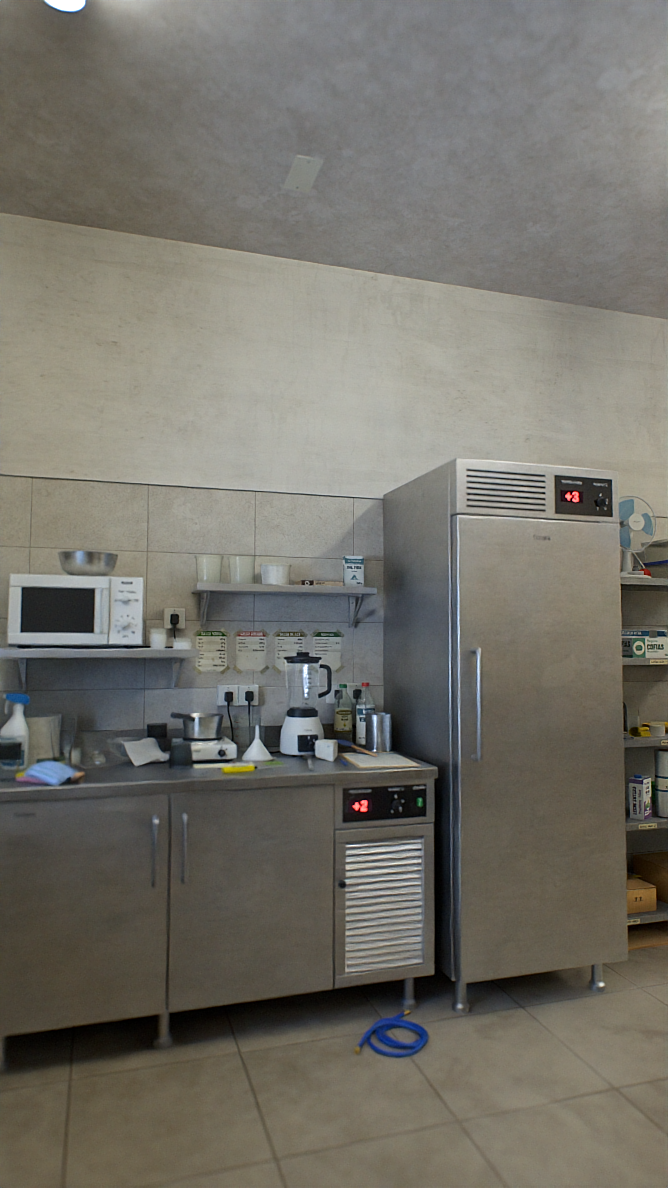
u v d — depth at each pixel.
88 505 3.035
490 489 2.742
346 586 3.133
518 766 2.703
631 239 3.171
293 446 3.298
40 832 2.301
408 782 2.677
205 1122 2.068
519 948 2.660
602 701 2.826
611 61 2.196
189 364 3.183
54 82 2.289
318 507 3.327
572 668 2.796
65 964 2.299
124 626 2.653
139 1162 1.909
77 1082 2.252
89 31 2.096
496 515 2.747
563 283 3.565
